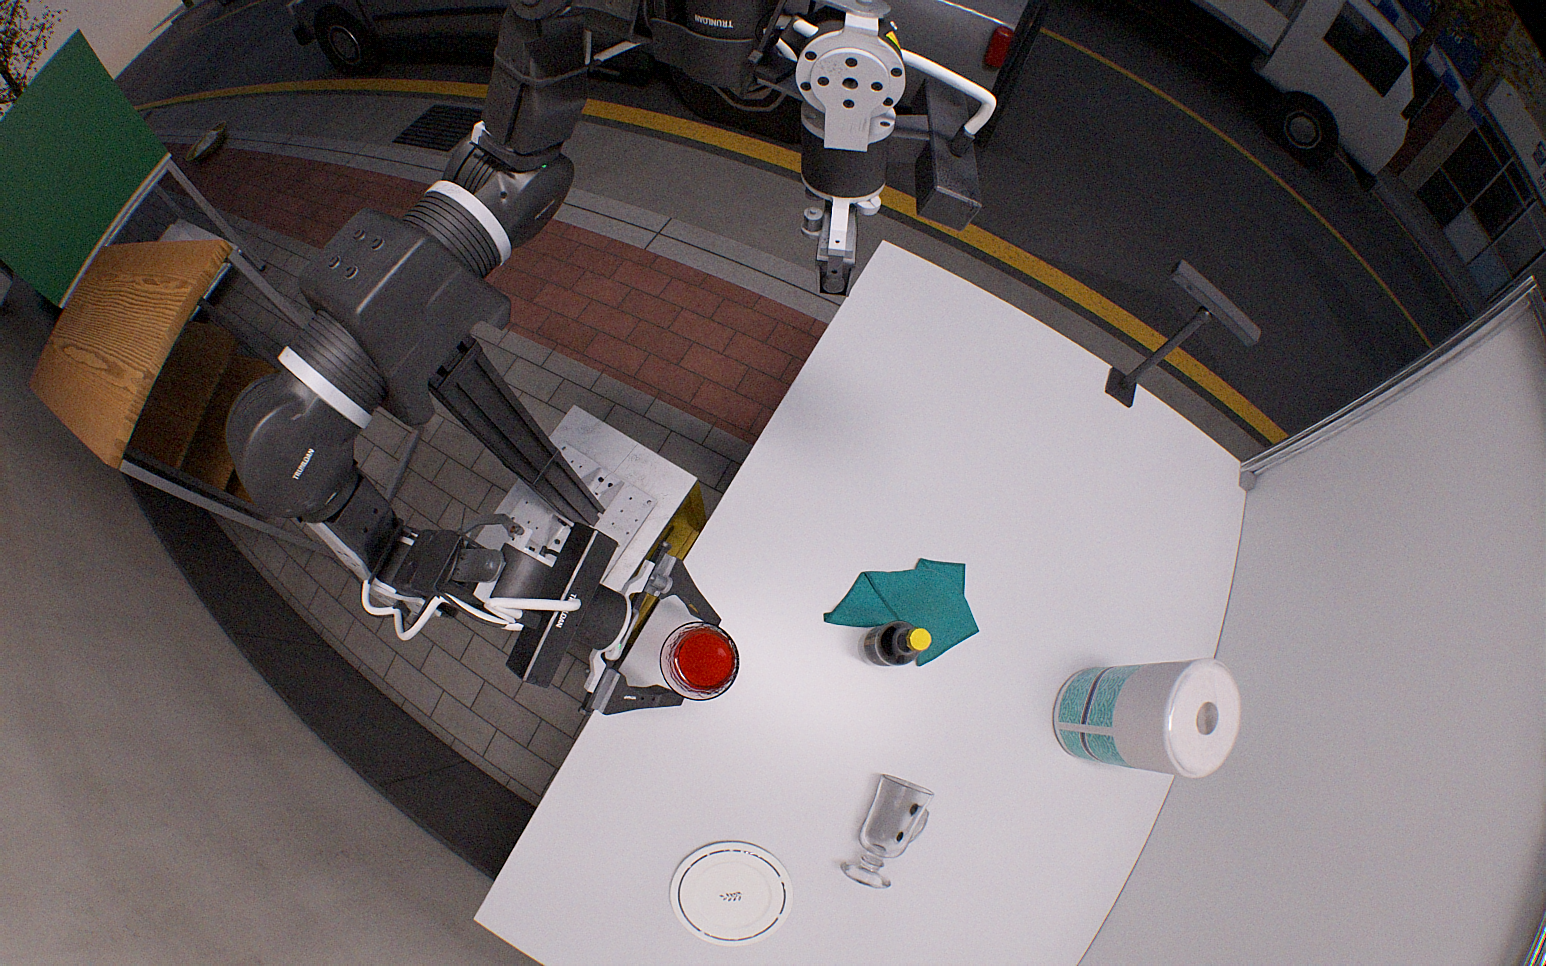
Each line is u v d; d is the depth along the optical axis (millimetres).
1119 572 776
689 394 1669
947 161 261
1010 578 774
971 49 1347
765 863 649
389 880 679
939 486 811
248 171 2164
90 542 700
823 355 870
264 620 1214
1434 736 232
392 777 997
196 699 688
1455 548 281
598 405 1657
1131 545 789
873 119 268
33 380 635
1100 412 855
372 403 390
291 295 1822
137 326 643
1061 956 601
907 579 757
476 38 1962
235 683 854
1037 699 723
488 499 1572
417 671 1425
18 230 497
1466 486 275
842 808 684
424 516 1554
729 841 670
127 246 735
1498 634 177
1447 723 219
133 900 237
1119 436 843
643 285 1785
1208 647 739
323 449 362
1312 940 252
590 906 637
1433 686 262
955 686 731
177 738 555
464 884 811
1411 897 153
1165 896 534
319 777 812
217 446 1348
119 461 590
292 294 1823
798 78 231
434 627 1462
